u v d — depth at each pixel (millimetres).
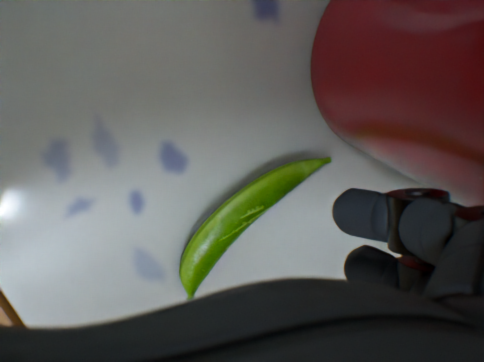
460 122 109
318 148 195
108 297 203
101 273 199
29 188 181
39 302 198
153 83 175
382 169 204
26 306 198
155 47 170
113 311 206
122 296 204
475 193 114
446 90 112
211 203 196
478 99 103
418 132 125
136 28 167
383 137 145
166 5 166
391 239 99
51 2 160
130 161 184
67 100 172
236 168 192
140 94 175
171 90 177
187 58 174
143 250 198
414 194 96
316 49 175
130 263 199
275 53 178
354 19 153
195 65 175
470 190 116
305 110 188
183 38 171
